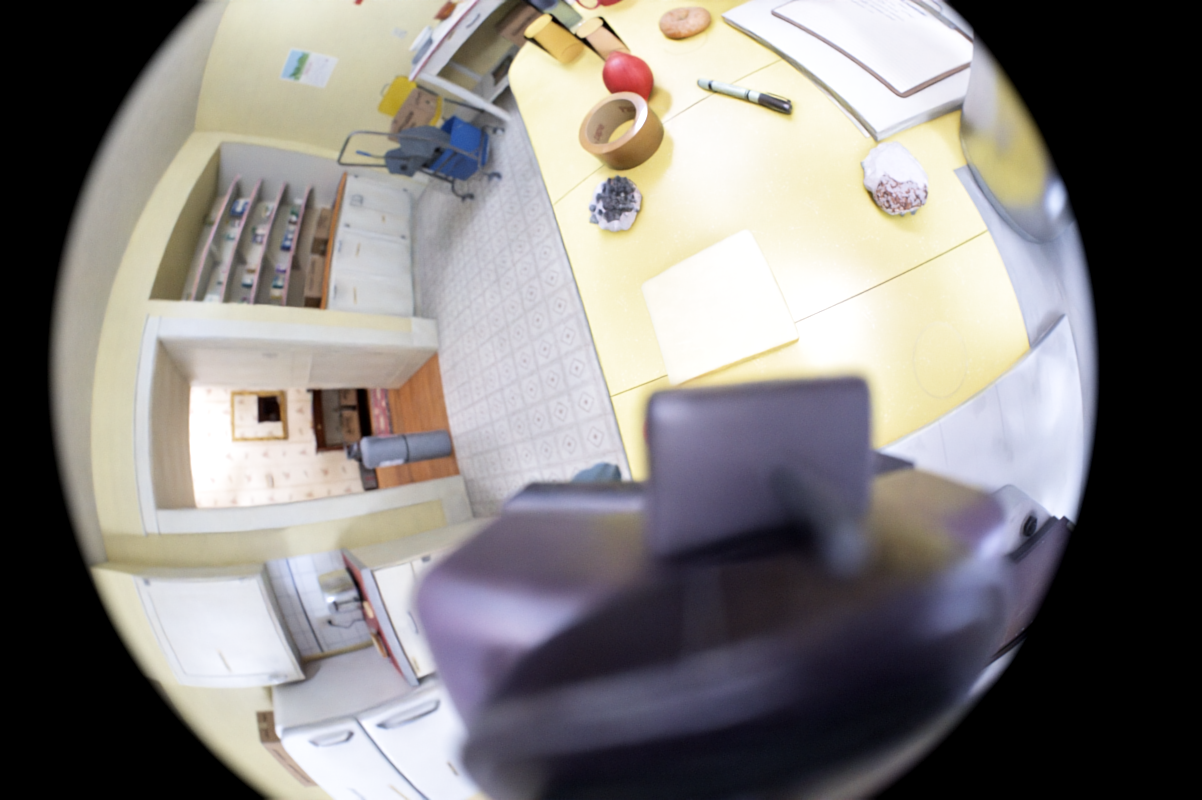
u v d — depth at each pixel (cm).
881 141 16.1
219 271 142.9
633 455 36.0
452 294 212.1
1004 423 8.6
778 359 26.1
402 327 206.9
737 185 27.7
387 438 179.5
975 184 8.8
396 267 231.6
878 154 15.4
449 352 212.1
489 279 183.1
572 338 141.3
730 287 26.8
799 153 22.7
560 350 145.7
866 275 20.0
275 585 88.8
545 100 47.2
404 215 250.5
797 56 18.1
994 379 10.3
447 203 229.0
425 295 242.9
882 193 16.4
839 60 14.8
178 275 99.3
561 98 44.5
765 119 24.3
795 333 23.0
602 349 39.0
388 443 177.1
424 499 176.1
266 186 168.8
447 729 67.7
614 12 36.2
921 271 16.0
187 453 104.4
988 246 9.5
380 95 161.0
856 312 21.0
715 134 28.5
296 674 57.5
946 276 14.1
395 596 94.6
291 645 71.1
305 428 301.0
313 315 157.4
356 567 93.3
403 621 91.4
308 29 71.4
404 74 152.3
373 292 209.9
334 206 204.1
